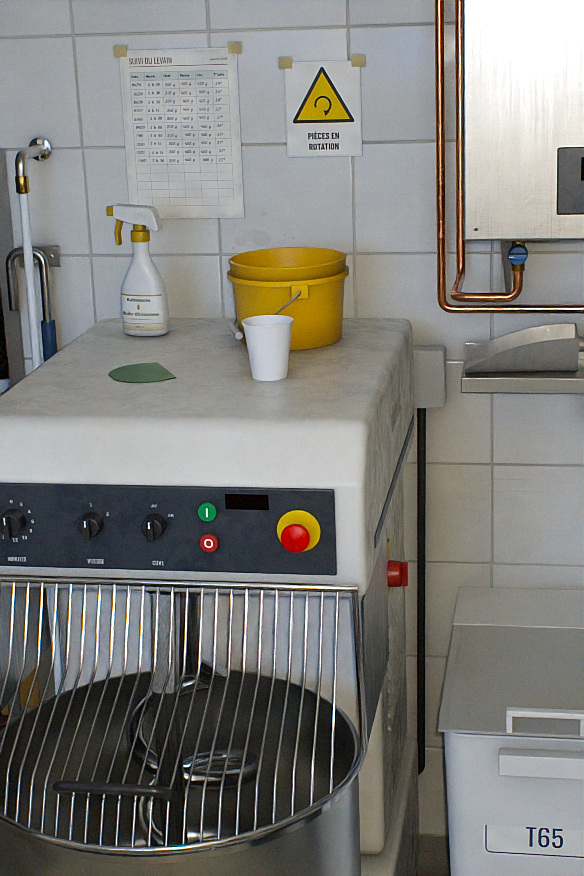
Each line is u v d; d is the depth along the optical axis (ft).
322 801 6.445
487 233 7.388
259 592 6.767
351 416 6.738
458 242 8.632
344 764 7.395
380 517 7.168
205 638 7.970
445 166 8.652
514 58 7.122
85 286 9.225
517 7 7.051
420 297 8.903
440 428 9.124
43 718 7.580
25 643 6.842
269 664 7.954
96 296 9.233
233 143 8.806
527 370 8.570
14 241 9.213
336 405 6.923
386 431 7.398
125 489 6.689
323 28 8.537
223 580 6.728
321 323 7.987
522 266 7.998
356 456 6.583
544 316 8.817
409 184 8.716
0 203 9.146
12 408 7.075
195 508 6.661
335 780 7.542
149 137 8.877
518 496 9.171
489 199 7.337
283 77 8.651
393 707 8.529
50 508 6.778
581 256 8.678
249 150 8.810
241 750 7.704
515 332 8.791
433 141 8.625
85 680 8.165
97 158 8.973
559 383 8.452
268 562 6.681
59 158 9.012
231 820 8.125
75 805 7.855
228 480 6.626
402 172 8.702
